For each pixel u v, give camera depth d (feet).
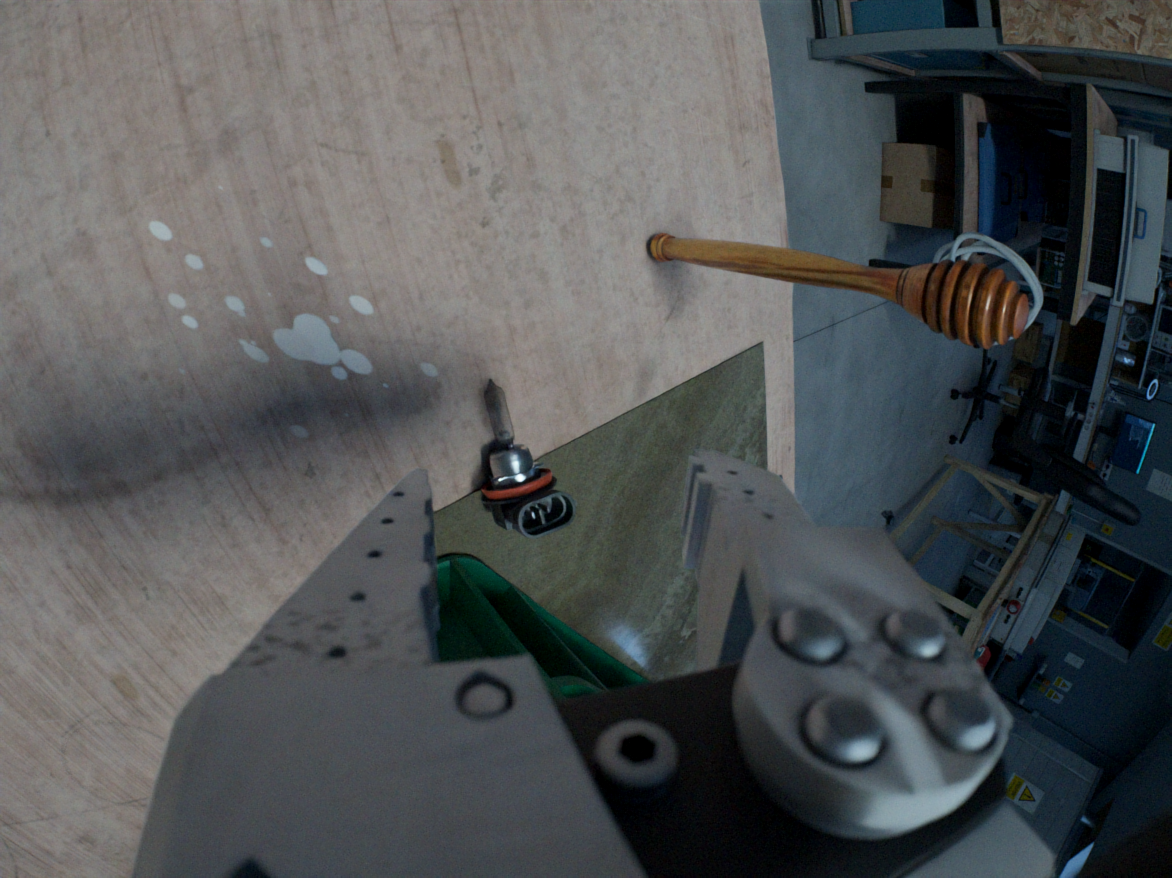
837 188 5.125
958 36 3.041
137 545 0.501
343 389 0.602
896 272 0.475
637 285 0.789
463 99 0.553
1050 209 8.335
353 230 0.544
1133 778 9.596
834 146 4.891
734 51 0.729
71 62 0.292
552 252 0.694
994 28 2.750
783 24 3.976
